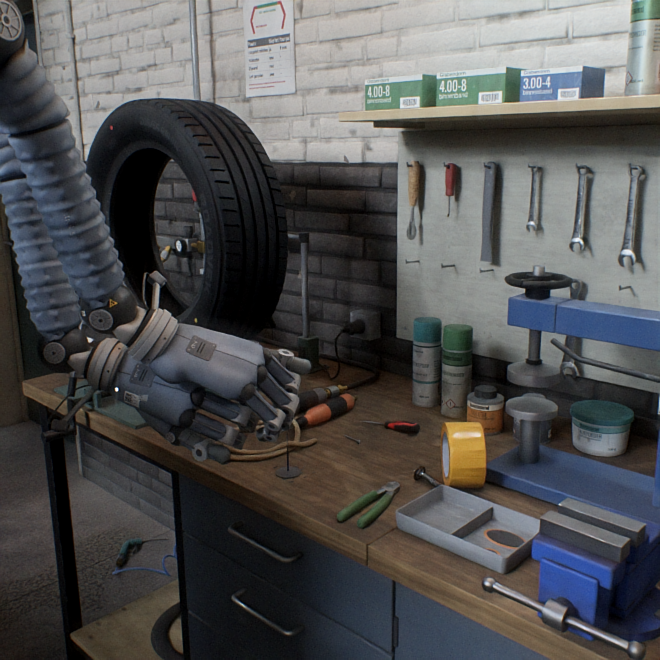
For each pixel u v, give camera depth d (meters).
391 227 1.881
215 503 1.418
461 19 1.639
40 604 2.470
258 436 1.201
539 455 1.347
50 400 1.819
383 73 1.813
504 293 1.662
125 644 2.024
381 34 1.800
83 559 2.737
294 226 2.137
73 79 2.818
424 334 1.650
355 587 1.176
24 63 0.905
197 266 2.498
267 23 2.056
